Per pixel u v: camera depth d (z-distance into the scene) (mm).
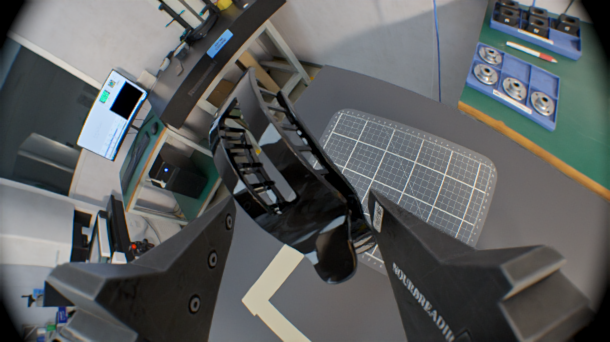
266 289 327
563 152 200
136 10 881
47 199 738
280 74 1891
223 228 88
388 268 81
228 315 341
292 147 79
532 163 193
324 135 370
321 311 278
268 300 319
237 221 398
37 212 620
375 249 275
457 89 878
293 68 1494
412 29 748
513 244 183
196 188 1438
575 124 191
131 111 1050
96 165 1184
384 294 250
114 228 1031
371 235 107
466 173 246
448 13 534
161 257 54
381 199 89
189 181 1365
